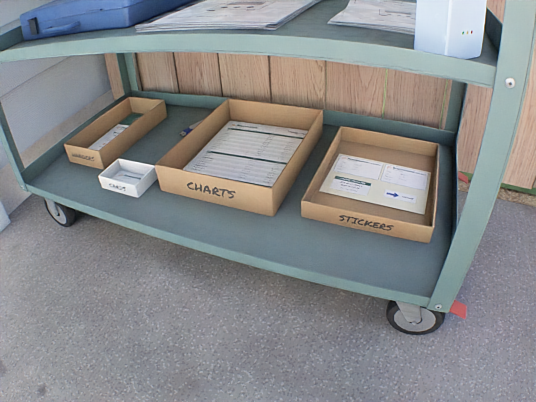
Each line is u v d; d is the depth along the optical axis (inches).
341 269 21.93
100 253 30.71
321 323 24.75
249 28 17.91
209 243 23.12
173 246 31.25
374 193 26.98
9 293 26.65
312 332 24.22
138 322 25.13
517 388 18.38
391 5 21.68
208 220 25.93
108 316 25.46
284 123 35.26
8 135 27.76
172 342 23.86
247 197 25.72
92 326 24.66
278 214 26.09
